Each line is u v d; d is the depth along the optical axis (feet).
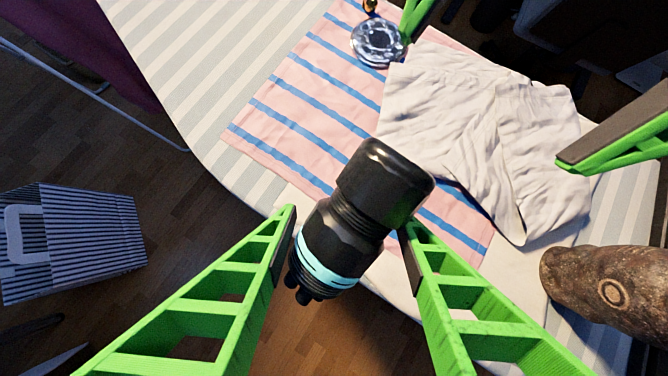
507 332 0.172
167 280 3.319
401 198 0.240
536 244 0.793
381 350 3.307
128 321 3.172
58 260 2.240
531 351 0.178
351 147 0.823
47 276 2.480
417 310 0.719
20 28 1.115
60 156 3.602
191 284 0.211
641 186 0.875
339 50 0.914
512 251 0.783
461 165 0.800
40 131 3.668
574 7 2.358
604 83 4.661
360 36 0.902
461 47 0.956
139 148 3.716
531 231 0.742
